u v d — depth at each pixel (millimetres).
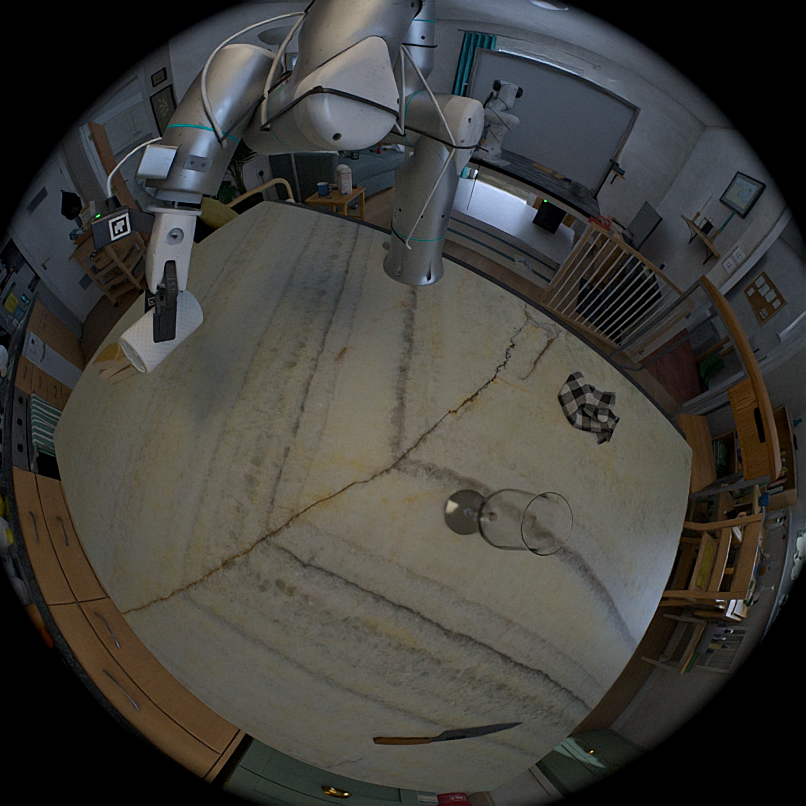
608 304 1416
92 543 230
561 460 426
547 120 1017
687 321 927
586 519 382
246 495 359
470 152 284
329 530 354
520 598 324
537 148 1327
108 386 392
